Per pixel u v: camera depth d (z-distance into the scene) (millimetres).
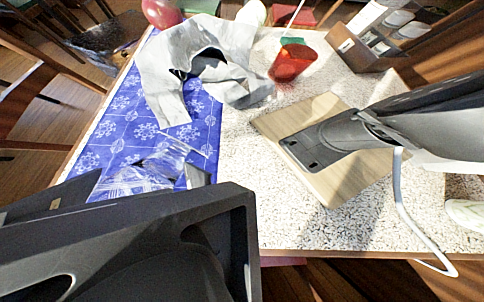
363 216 156
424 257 142
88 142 176
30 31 1381
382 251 143
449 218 160
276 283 462
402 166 188
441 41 330
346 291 449
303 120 200
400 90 262
